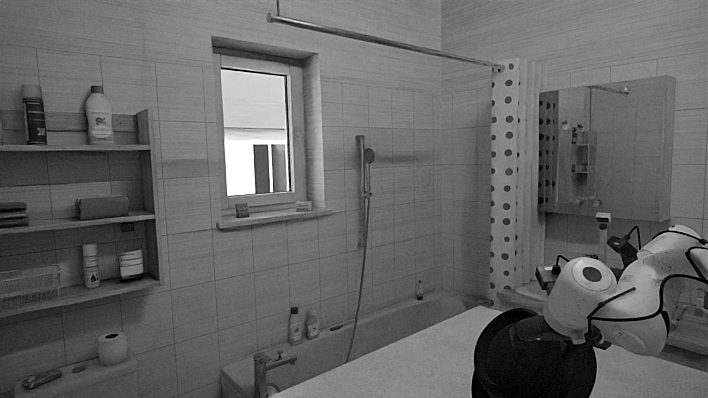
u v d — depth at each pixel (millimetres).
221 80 2104
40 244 1547
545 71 2295
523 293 2097
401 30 2678
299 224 2264
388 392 1253
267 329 2175
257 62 2221
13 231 1353
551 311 673
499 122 2179
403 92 2718
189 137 1869
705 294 1811
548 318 689
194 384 1945
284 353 2154
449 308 2904
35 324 1551
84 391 1508
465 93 2806
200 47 1880
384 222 2673
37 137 1457
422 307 2836
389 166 2674
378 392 1255
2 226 1353
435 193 2980
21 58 1483
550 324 689
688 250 543
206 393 1984
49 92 1539
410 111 2769
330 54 2335
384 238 2681
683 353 1582
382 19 2569
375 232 2627
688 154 1903
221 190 2134
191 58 1857
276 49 2188
